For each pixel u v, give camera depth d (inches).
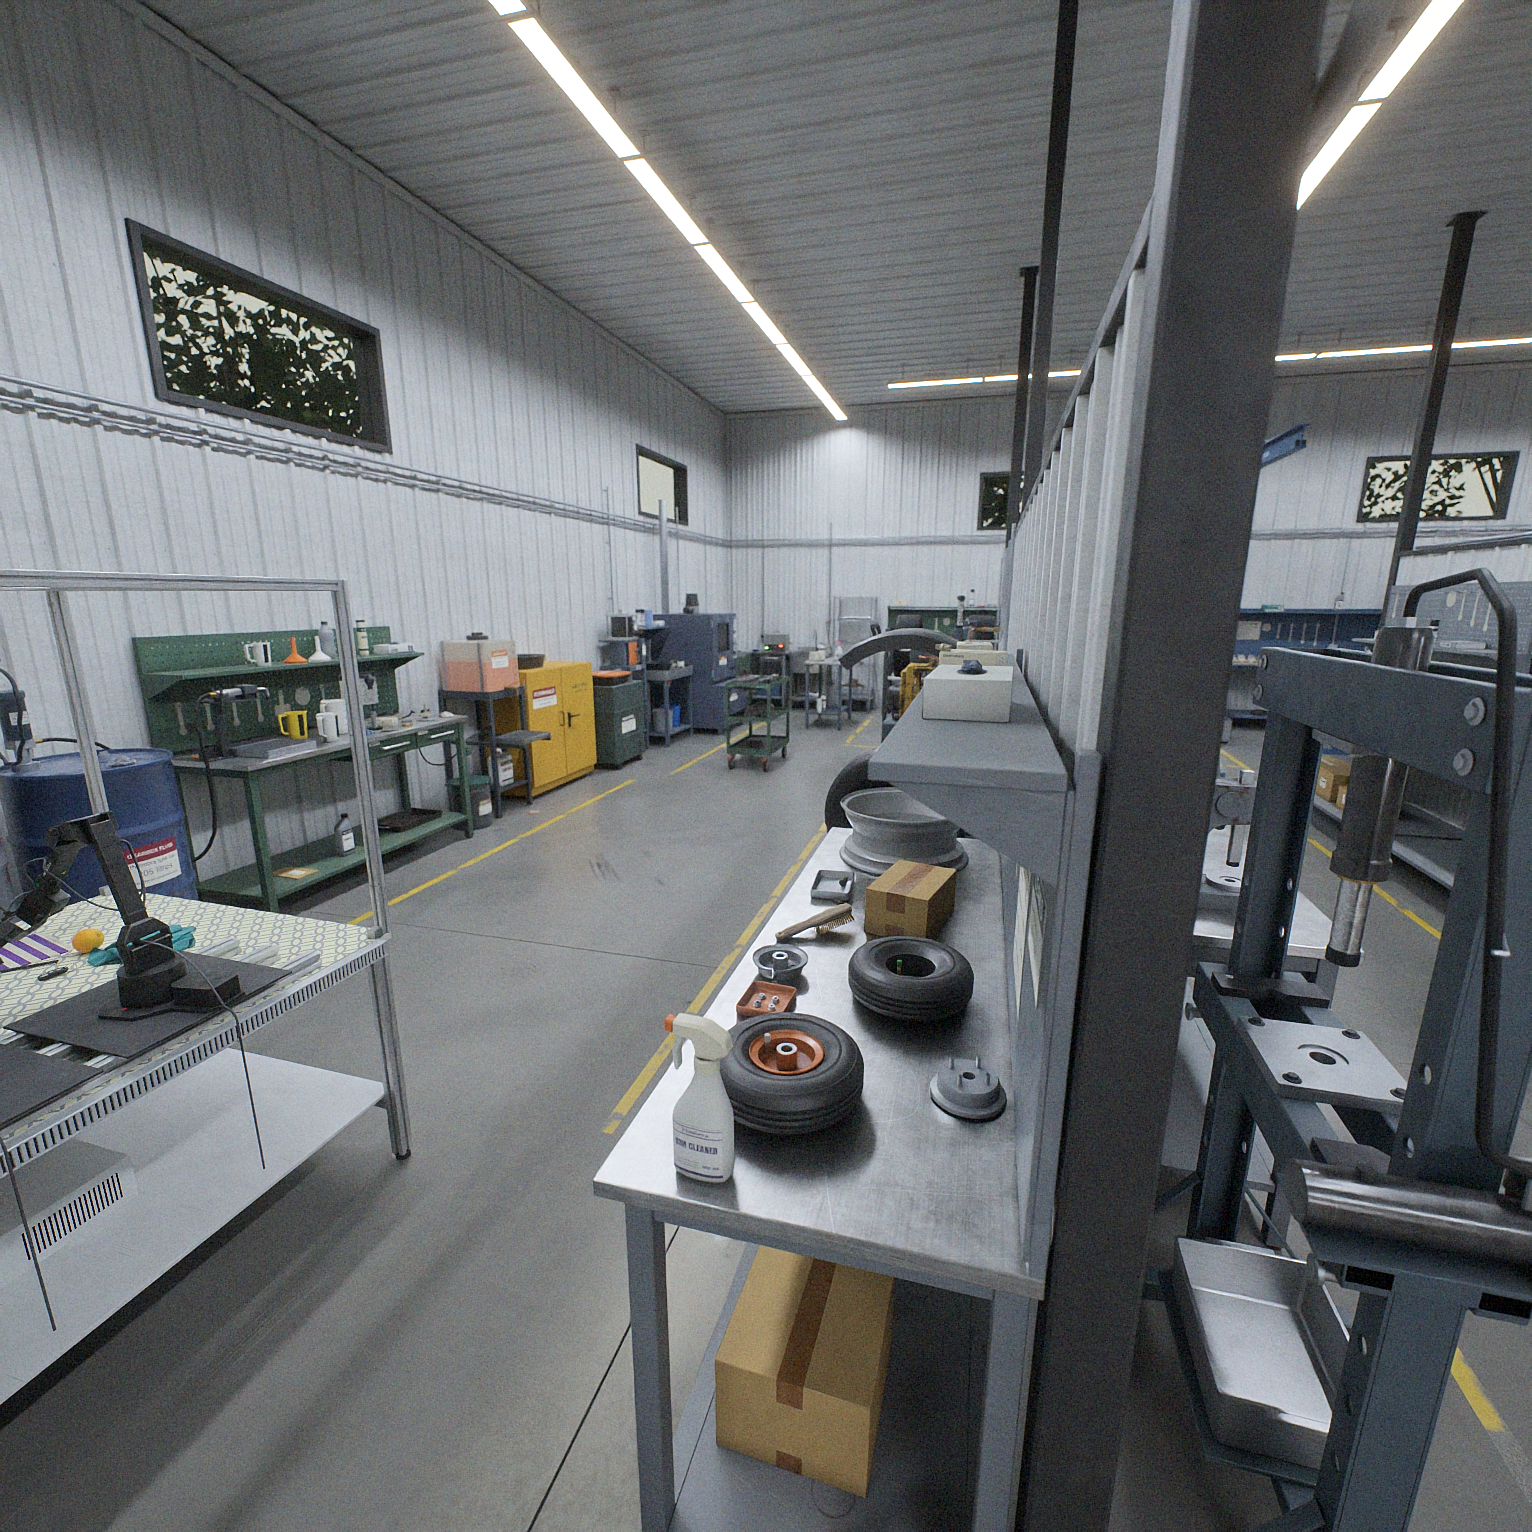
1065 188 206.80
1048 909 35.01
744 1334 54.15
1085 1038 32.52
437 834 219.48
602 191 208.44
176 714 155.62
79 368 137.06
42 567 133.49
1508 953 30.36
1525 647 180.48
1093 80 162.68
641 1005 127.58
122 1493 57.96
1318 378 375.80
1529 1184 33.28
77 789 118.76
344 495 194.84
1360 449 378.33
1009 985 59.80
